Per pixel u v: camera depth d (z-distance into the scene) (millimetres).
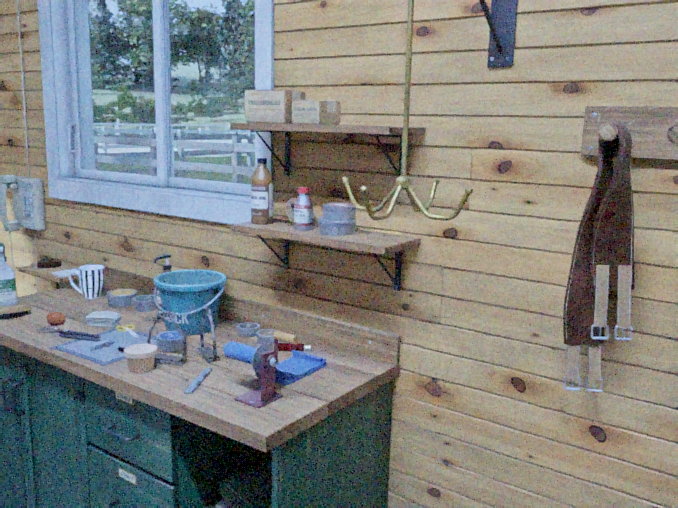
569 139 1647
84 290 2657
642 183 1563
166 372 1917
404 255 1977
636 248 1591
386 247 1779
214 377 1888
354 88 1996
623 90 1558
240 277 2397
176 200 2515
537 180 1709
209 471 1970
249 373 1924
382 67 1929
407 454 2075
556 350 1745
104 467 2048
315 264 2183
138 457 1933
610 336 1657
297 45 2098
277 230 2003
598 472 1724
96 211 2874
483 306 1849
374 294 2061
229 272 2427
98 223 2861
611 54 1562
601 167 1490
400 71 1896
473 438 1928
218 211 2390
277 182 2229
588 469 1739
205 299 2226
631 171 1573
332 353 2107
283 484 1656
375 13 1918
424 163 1893
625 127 1511
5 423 2407
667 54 1494
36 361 2199
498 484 1902
